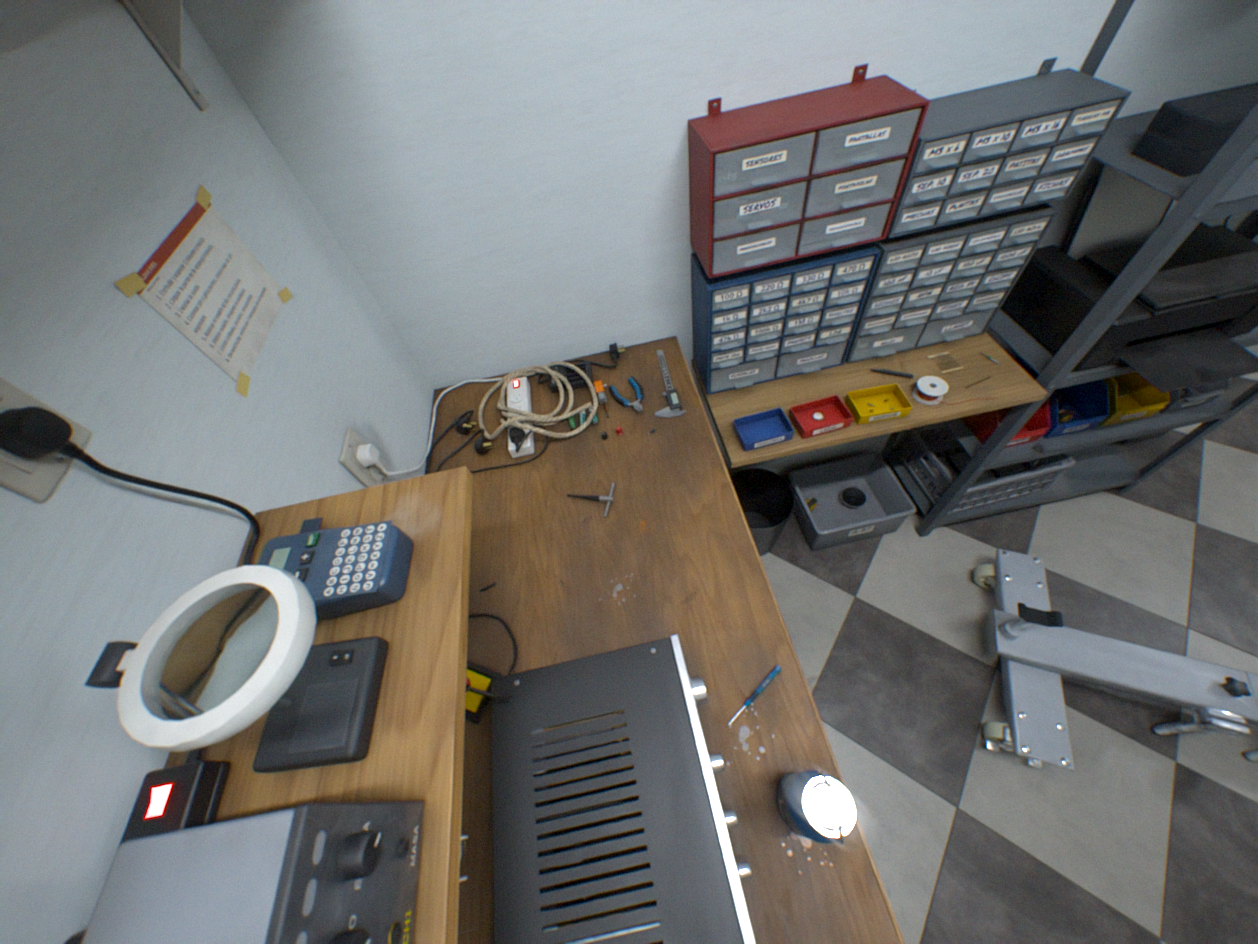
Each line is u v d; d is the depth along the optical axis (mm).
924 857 1230
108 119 494
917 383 1098
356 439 806
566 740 638
